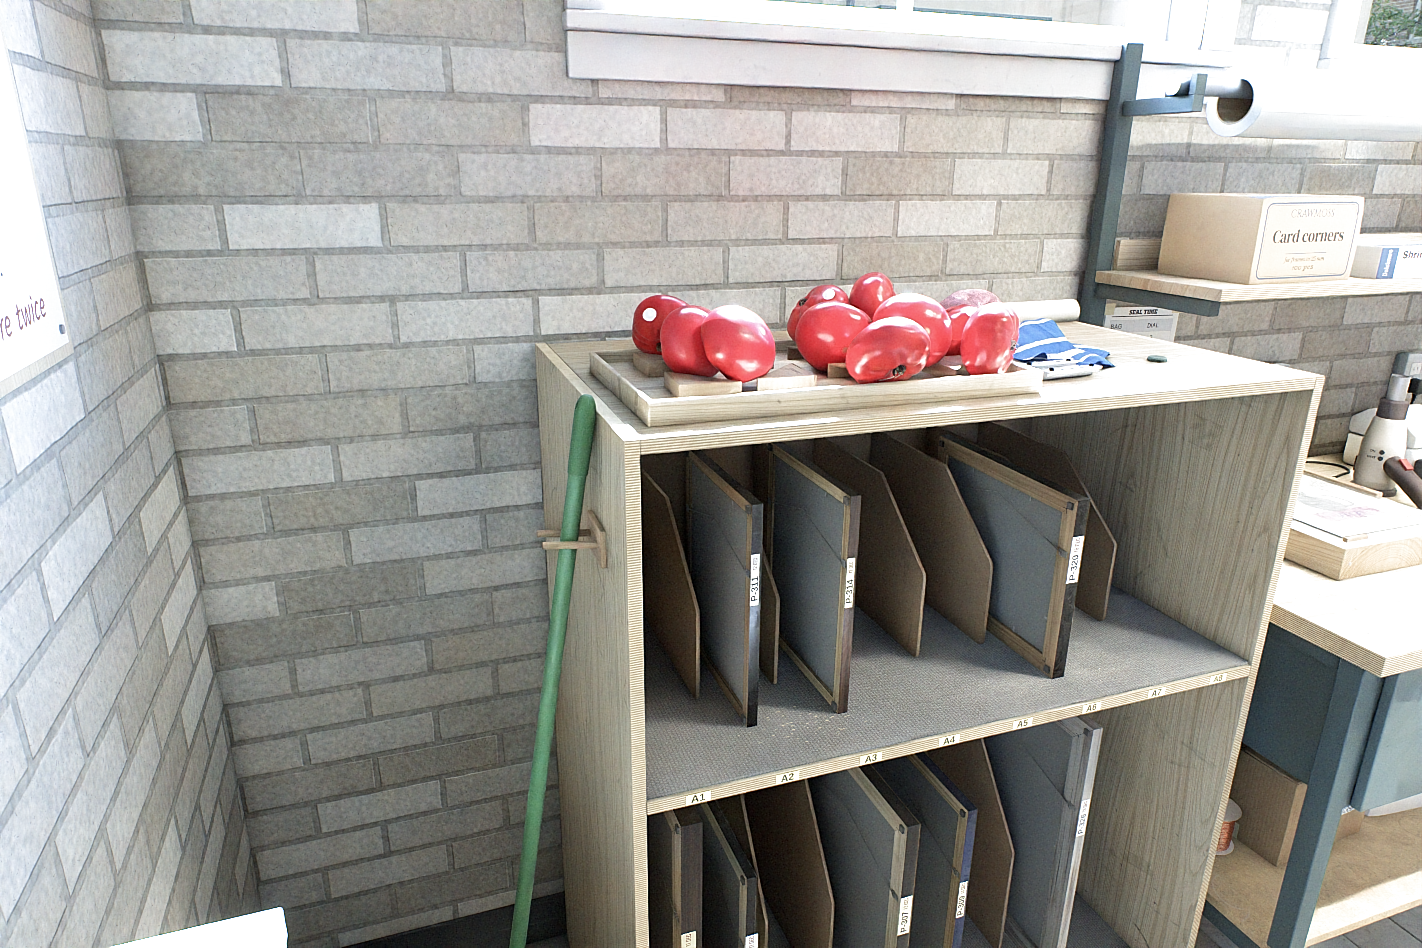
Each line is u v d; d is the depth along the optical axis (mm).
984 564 1453
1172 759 1618
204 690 1401
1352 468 2142
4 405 797
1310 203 1586
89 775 902
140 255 1283
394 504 1513
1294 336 2103
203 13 1223
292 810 1618
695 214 1536
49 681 830
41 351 869
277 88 1278
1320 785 1452
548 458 1481
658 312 1207
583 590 1292
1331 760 1430
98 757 931
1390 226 2100
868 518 1546
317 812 1635
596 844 1410
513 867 1815
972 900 1813
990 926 1761
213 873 1339
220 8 1228
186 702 1290
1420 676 1391
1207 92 1588
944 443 1602
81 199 1063
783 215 1590
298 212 1334
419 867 1742
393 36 1307
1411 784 1478
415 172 1371
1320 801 1455
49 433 892
